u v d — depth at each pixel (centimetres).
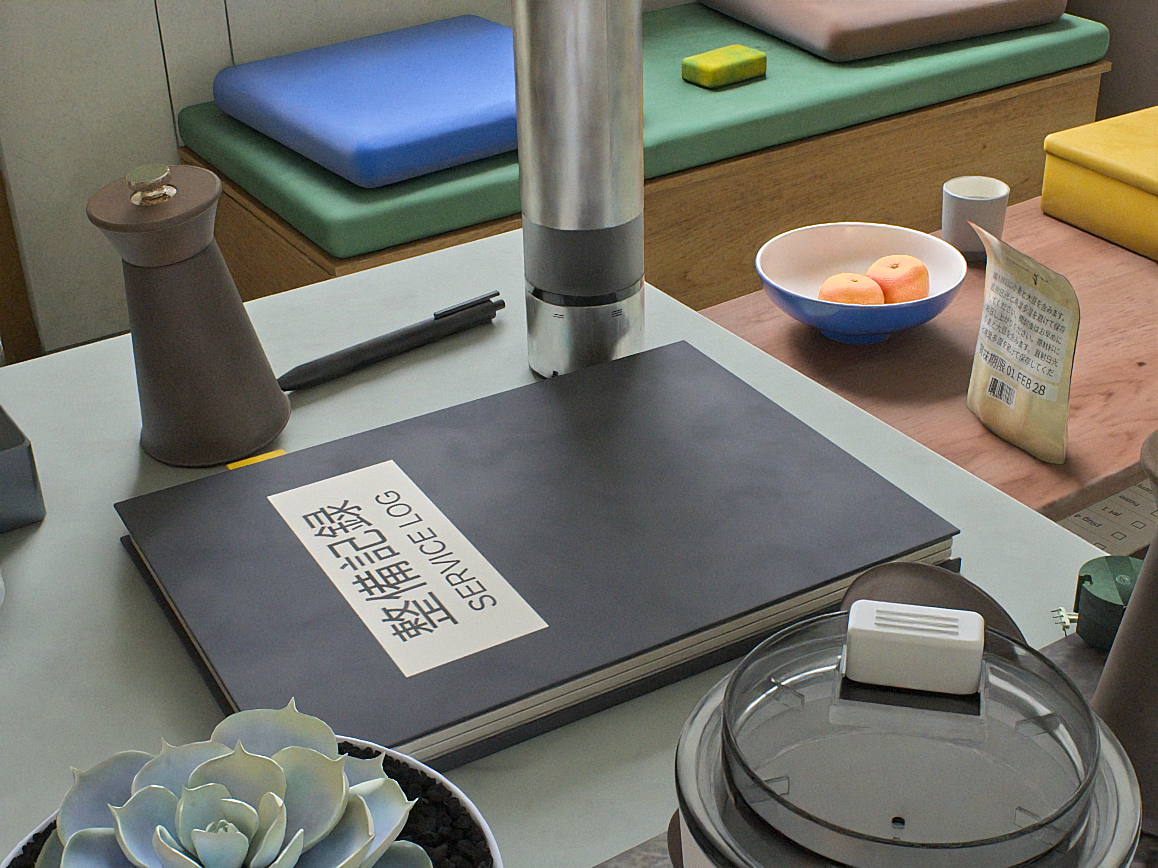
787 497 61.1
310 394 73.1
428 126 178.8
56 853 35.8
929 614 32.0
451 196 178.3
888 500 60.7
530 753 51.6
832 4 215.8
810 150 204.0
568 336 71.6
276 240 186.9
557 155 67.5
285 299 82.1
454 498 61.7
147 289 64.2
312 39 215.6
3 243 182.2
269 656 53.5
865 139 210.5
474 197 179.7
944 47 217.9
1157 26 255.0
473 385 73.4
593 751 51.6
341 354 74.2
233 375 66.6
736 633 55.3
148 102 207.0
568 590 56.3
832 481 62.0
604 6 64.5
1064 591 58.3
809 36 213.5
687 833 29.7
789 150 202.1
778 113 199.1
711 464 63.4
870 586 48.9
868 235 163.1
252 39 211.1
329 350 76.9
